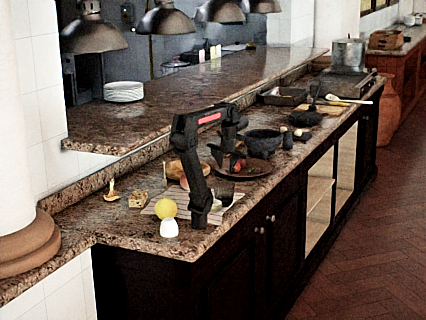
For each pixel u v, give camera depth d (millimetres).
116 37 2608
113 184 2540
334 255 3967
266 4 4276
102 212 2423
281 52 4583
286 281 3276
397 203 4784
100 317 2423
